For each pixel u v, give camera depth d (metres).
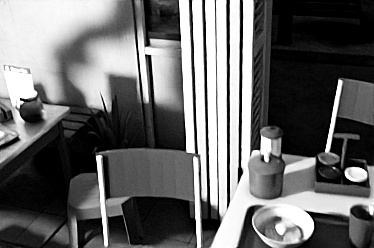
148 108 2.833
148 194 1.794
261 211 1.410
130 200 2.119
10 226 2.665
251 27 2.062
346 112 2.278
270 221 1.421
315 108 3.811
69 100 2.982
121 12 2.586
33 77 2.996
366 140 3.338
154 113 2.896
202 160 2.449
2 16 2.866
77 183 2.227
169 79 2.754
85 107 2.964
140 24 2.603
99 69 2.801
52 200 2.865
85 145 3.105
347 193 1.565
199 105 2.309
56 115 2.193
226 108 2.255
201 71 2.224
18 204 2.843
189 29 2.137
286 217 1.422
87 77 2.856
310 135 3.432
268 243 1.318
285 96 4.034
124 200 2.094
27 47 2.907
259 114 2.525
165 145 2.976
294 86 4.211
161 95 2.821
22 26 2.849
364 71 4.451
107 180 1.765
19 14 2.817
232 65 2.158
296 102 3.923
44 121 2.144
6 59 3.005
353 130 3.471
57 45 2.825
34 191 2.955
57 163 3.234
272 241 1.290
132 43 2.649
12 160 1.973
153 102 2.862
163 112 2.870
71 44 2.789
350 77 4.338
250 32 2.073
